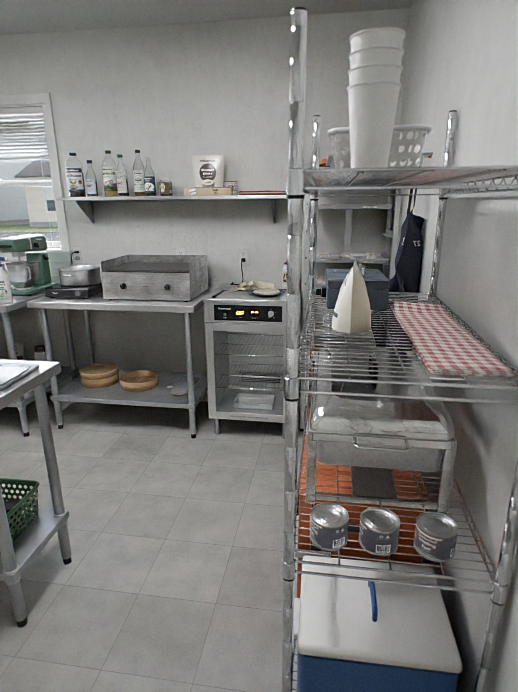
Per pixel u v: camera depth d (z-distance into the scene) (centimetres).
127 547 200.7
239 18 268.1
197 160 287.0
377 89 75.0
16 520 168.3
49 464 176.5
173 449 280.3
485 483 109.0
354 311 111.9
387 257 271.3
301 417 298.2
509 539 88.0
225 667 148.6
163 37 278.4
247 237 307.0
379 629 113.9
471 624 114.8
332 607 120.2
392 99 76.3
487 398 109.9
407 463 111.4
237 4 249.1
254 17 266.8
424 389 118.1
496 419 103.7
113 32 281.7
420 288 195.1
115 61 286.5
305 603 121.5
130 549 199.6
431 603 121.2
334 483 145.7
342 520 101.7
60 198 293.4
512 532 87.3
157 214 311.5
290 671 107.1
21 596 160.4
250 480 248.5
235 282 317.5
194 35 275.5
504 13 109.0
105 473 255.9
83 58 288.8
